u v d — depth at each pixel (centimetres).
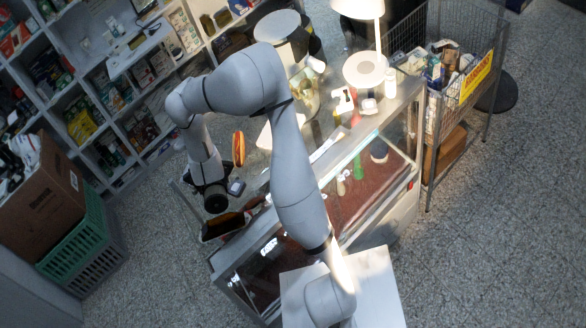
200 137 84.0
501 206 176.4
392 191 155.6
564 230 156.5
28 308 169.8
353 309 64.3
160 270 215.3
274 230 100.9
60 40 186.1
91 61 203.1
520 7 153.3
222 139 270.3
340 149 108.7
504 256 160.9
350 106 115.0
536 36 242.6
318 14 339.0
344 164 107.7
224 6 264.4
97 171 235.4
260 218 102.1
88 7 198.0
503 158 192.5
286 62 215.1
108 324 201.1
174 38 250.7
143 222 243.7
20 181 156.6
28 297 167.0
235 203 230.3
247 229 101.1
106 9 206.7
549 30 242.6
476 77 143.7
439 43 175.7
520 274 153.1
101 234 203.0
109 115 224.9
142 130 248.9
